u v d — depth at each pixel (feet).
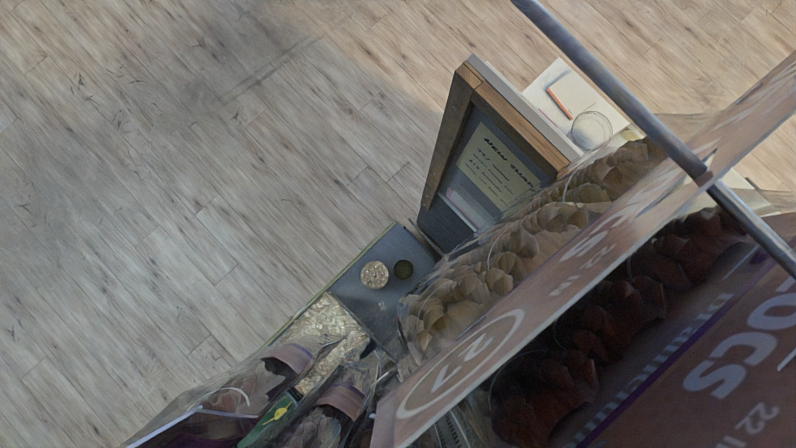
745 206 0.365
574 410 0.731
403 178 7.344
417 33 7.635
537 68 7.558
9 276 7.171
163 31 7.650
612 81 0.372
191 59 7.590
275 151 7.400
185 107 7.492
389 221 7.261
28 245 7.228
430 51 7.597
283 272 7.169
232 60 7.585
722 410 0.403
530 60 7.575
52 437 6.884
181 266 7.184
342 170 7.360
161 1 7.714
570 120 4.556
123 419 6.911
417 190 7.320
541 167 2.214
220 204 7.300
